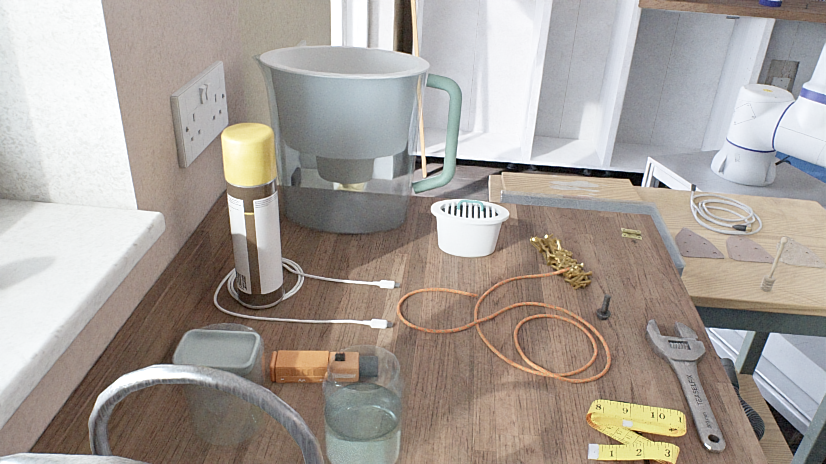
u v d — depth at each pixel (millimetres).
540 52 3019
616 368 717
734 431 641
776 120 1930
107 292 545
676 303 831
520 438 623
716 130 3344
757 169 2033
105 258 565
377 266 875
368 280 845
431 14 3315
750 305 1147
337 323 765
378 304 801
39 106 602
